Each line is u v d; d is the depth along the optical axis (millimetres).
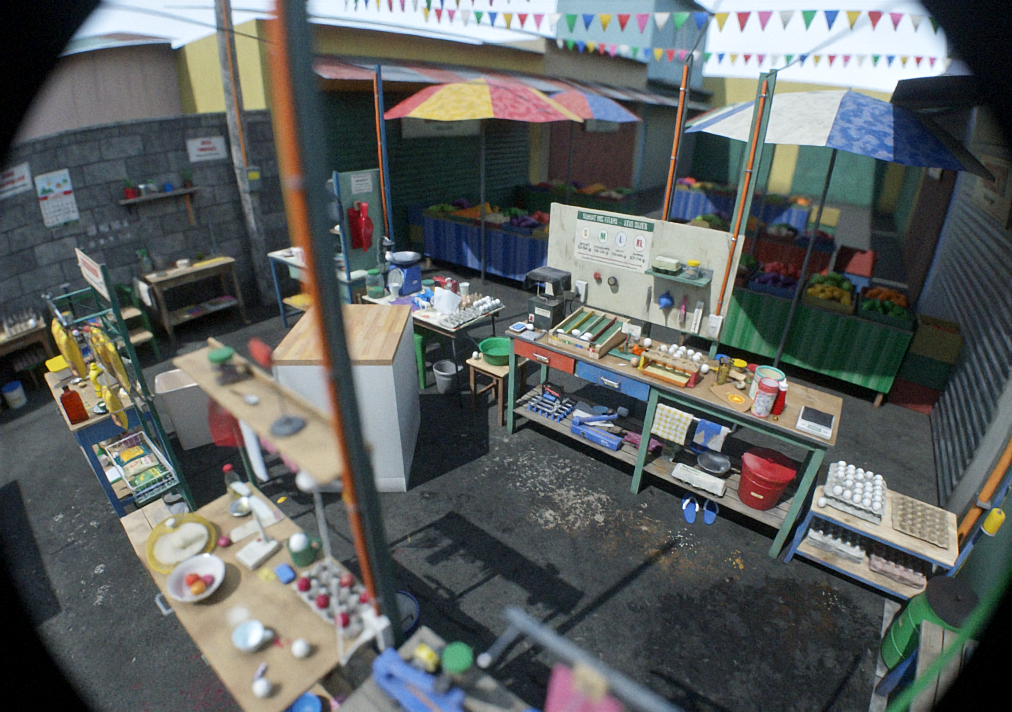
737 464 2838
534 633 874
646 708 754
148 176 4183
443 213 6276
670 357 2560
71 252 3834
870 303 3691
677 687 1880
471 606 2222
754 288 4090
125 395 2363
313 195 736
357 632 1329
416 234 7021
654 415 2631
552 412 3182
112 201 3996
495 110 4337
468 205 6660
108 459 2708
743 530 2657
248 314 5217
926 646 1535
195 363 1483
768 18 4149
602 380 2720
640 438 2991
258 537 1598
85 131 3598
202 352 1550
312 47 650
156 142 4134
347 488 1022
